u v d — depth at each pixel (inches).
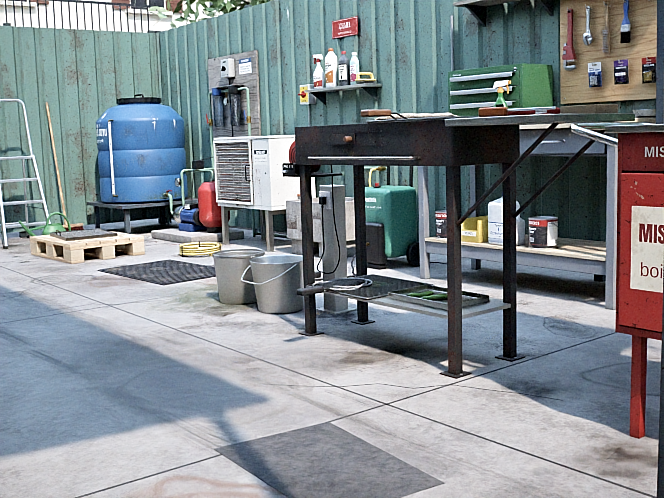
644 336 83.37
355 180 142.81
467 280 184.51
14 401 106.63
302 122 256.47
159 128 294.05
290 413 98.96
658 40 139.29
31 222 305.07
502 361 118.31
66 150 311.19
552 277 184.62
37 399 107.24
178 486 78.73
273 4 262.03
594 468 79.53
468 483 77.29
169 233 275.94
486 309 114.80
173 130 298.85
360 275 144.56
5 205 298.49
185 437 91.91
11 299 179.22
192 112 311.72
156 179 295.24
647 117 154.73
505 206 116.82
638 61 162.74
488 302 119.43
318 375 114.51
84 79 312.46
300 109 256.57
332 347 129.57
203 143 307.52
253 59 273.04
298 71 255.25
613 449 84.03
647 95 162.03
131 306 167.40
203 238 266.35
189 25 306.54
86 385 112.99
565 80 177.01
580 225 179.18
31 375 118.70
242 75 279.46
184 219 280.71
